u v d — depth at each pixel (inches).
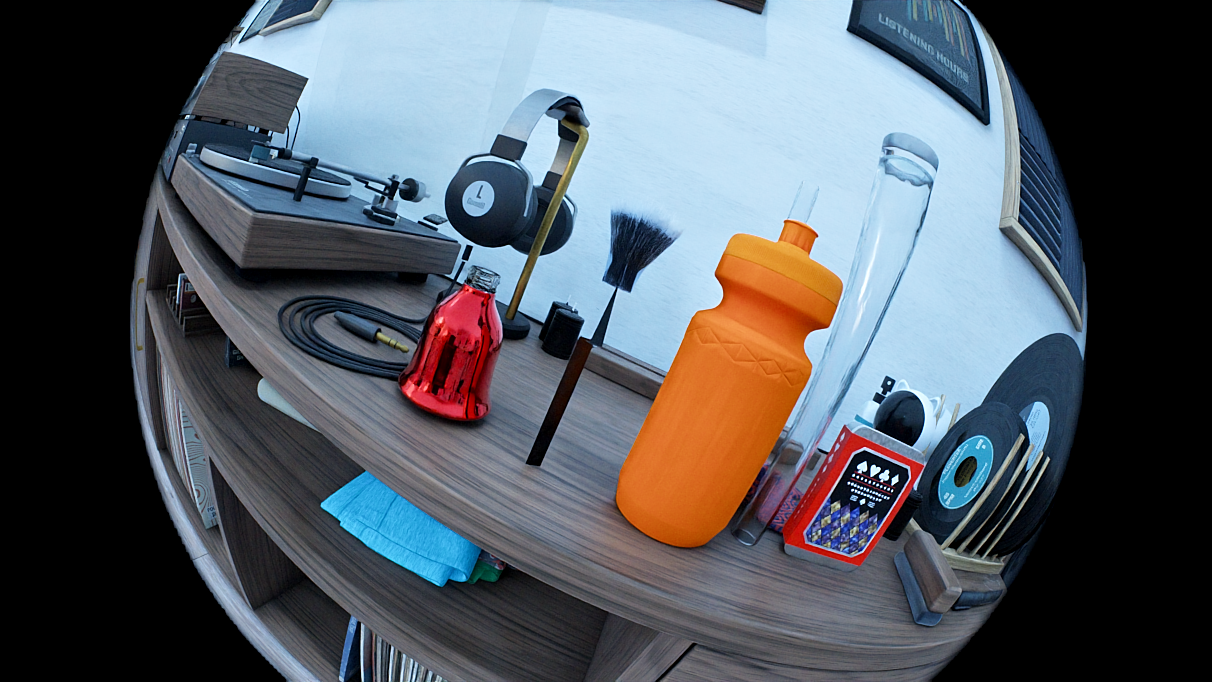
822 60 21.97
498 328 10.28
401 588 11.12
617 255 8.48
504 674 9.51
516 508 7.86
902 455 8.86
